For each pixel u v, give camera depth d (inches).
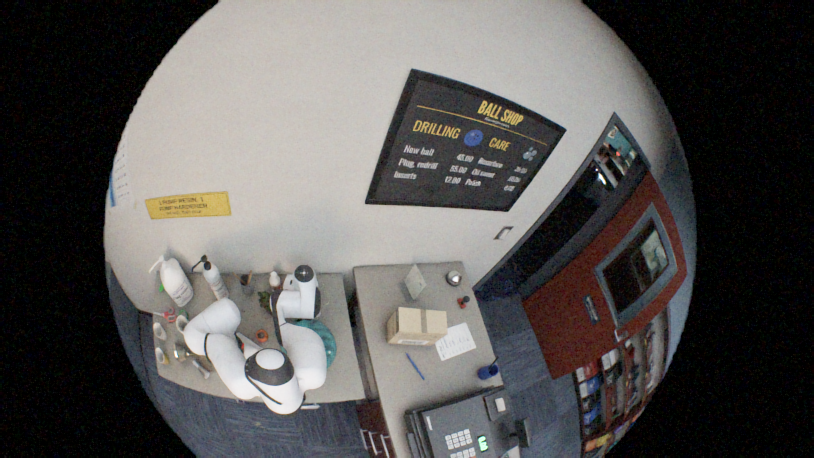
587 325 74.06
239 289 41.95
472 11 17.39
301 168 30.35
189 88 15.36
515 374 85.47
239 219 33.81
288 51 17.99
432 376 42.02
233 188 29.20
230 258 40.14
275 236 38.93
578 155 38.58
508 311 102.33
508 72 24.50
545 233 143.70
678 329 30.55
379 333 44.28
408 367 41.96
